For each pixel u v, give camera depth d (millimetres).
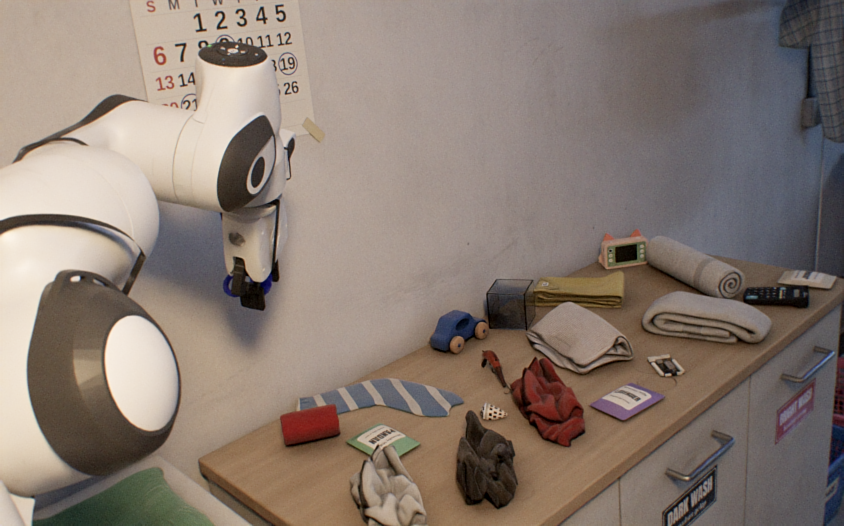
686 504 1367
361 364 1511
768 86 2366
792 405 1597
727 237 2363
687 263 1695
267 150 847
